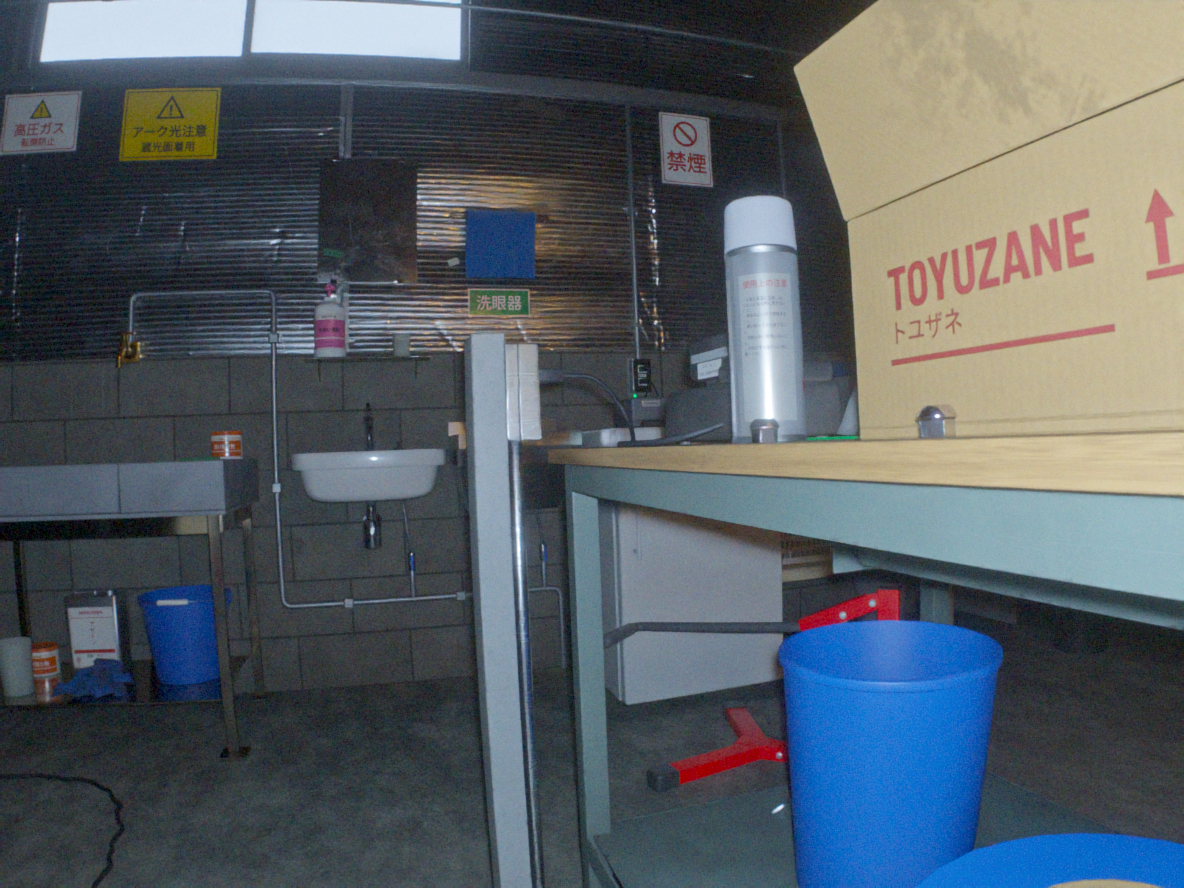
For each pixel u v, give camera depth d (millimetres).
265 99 2549
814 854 885
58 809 1499
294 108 2584
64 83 2288
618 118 2987
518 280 2845
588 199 2940
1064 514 301
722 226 3123
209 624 2097
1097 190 343
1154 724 1787
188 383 2459
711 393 856
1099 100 330
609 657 2423
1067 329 369
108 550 2353
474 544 1031
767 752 1891
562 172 2908
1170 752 1603
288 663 2545
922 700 800
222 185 2501
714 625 1986
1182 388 305
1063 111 351
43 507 1758
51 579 2281
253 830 1516
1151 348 320
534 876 1039
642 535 2299
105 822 1471
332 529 2611
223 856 1389
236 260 2517
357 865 1400
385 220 2684
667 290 3037
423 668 2700
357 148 2659
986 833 1013
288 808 1638
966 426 445
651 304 3013
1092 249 350
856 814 833
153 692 1963
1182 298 302
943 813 812
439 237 2753
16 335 2255
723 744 2029
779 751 1875
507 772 997
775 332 637
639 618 2290
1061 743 1776
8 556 2231
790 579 2658
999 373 417
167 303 2437
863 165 508
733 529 2396
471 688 2610
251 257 2535
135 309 2399
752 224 641
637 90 2988
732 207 655
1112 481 256
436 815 1640
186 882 1273
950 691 801
